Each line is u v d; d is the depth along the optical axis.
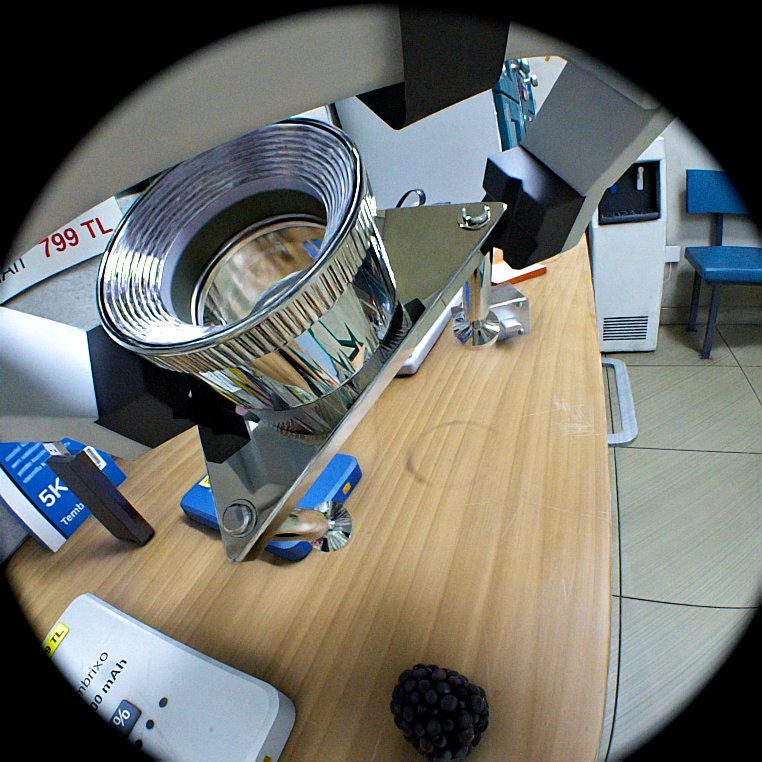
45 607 0.172
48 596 0.179
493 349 0.279
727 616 0.731
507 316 0.277
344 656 0.123
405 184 0.602
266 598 0.151
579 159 0.057
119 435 0.054
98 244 0.267
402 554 0.152
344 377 0.058
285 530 0.063
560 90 0.055
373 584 0.144
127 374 0.051
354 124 0.568
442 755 0.078
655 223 1.356
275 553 0.166
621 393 0.307
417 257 0.064
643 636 0.779
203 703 0.103
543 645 0.109
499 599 0.125
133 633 0.131
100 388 0.051
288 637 0.134
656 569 0.898
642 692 0.682
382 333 0.059
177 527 0.204
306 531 0.071
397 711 0.090
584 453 0.170
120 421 0.051
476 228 0.063
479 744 0.091
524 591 0.125
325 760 0.096
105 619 0.139
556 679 0.100
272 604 0.147
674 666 0.698
